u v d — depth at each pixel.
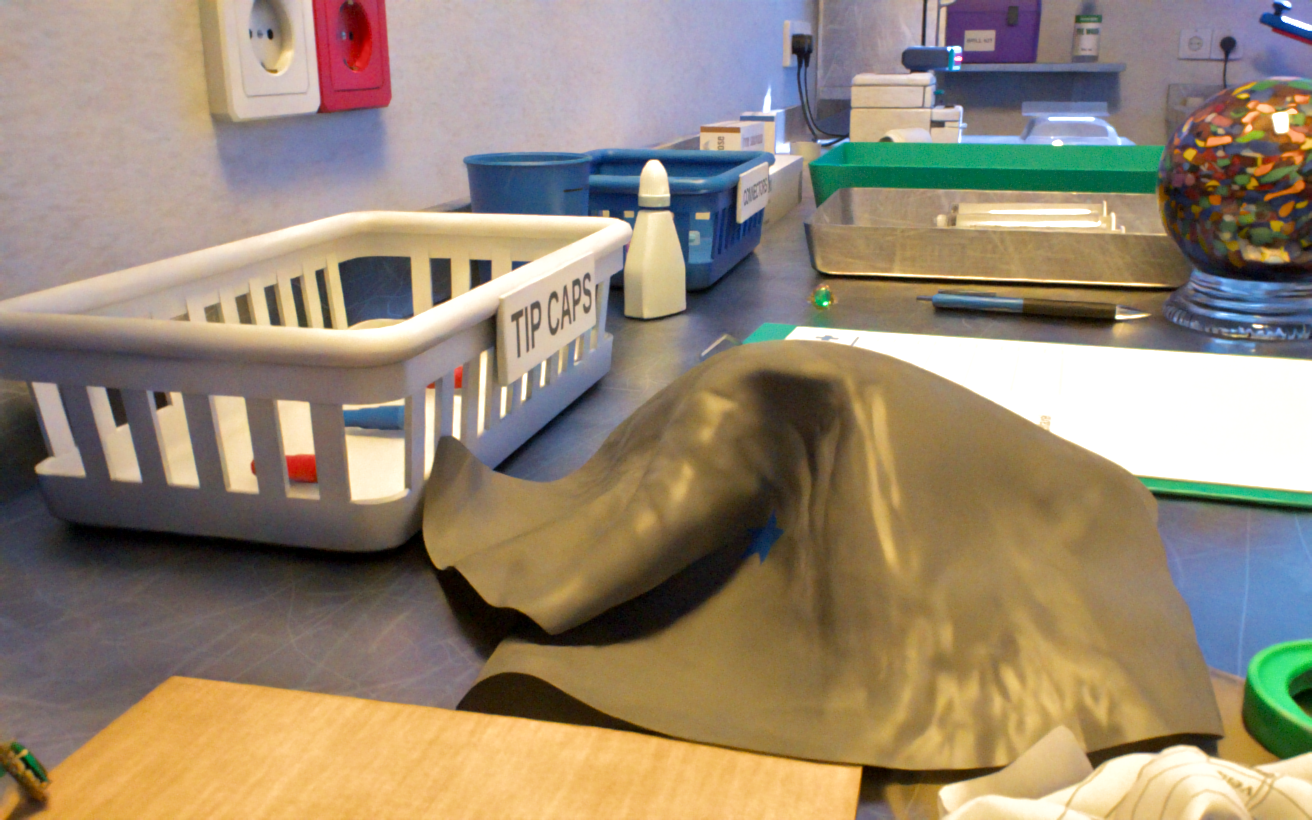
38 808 0.257
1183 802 0.196
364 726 0.288
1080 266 0.825
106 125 0.514
